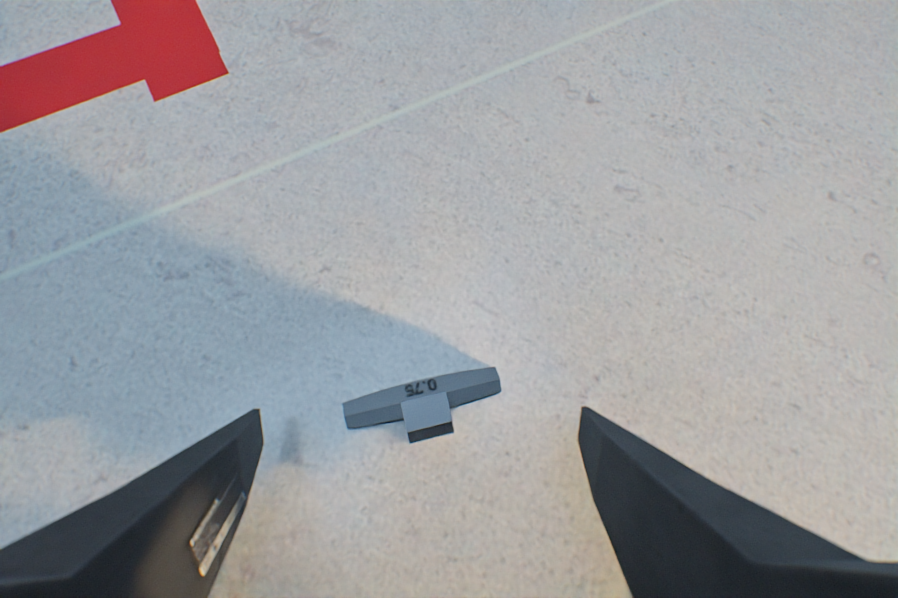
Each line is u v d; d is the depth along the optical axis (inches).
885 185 6.45
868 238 6.21
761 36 7.10
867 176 6.48
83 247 5.83
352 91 6.59
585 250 6.04
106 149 6.22
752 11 7.23
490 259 5.96
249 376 5.46
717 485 3.46
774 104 6.76
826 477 5.35
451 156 6.35
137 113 6.38
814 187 6.40
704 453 5.38
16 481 5.07
